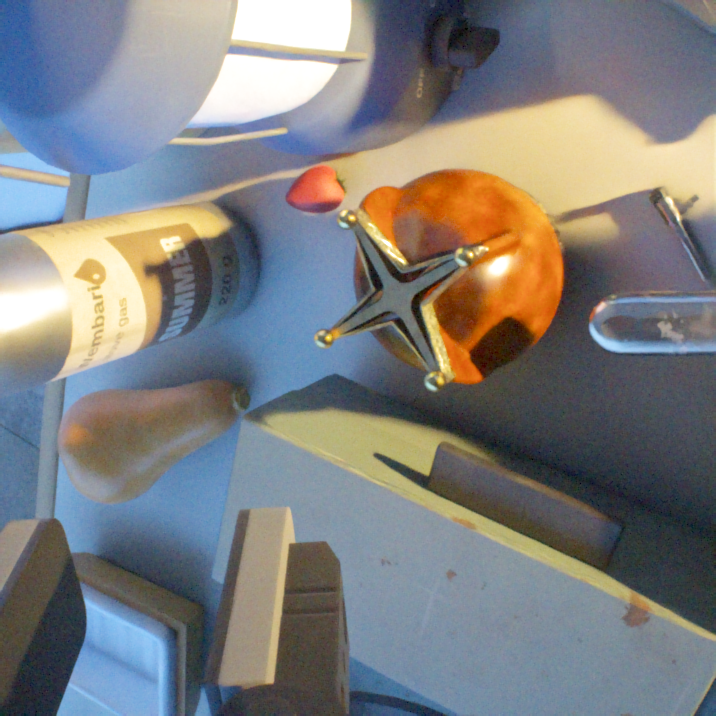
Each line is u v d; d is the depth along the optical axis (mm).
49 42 244
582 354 403
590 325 308
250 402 502
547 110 383
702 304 293
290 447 374
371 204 337
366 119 361
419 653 368
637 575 333
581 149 380
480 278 329
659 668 316
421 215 337
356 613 379
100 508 587
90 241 380
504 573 339
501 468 343
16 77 255
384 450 383
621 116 368
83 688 570
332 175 426
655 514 387
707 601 325
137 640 567
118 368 547
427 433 413
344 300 457
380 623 374
